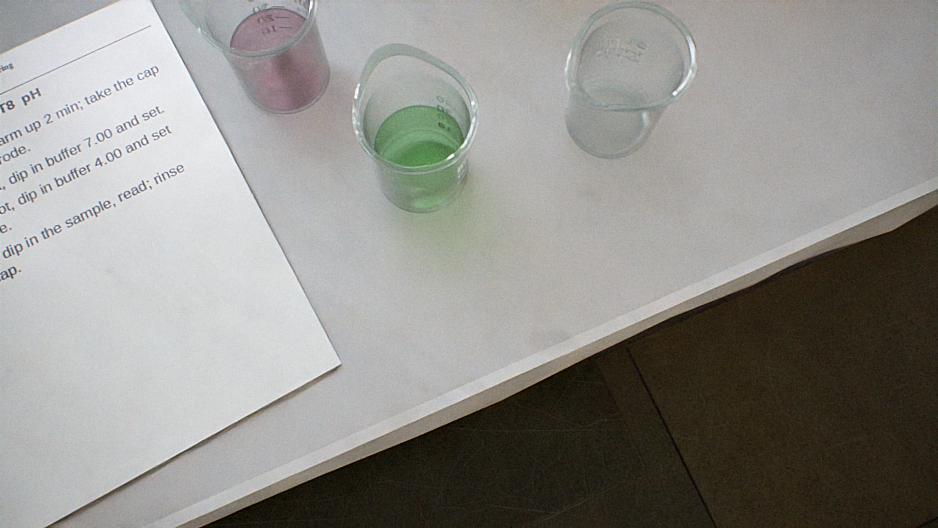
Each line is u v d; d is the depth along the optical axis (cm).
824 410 106.7
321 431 31.4
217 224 33.5
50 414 31.1
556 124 35.4
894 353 109.1
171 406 31.3
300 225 33.7
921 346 109.5
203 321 32.3
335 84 35.7
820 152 35.3
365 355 32.2
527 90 35.8
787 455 104.9
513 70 36.1
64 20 36.3
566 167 34.8
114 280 32.7
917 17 37.4
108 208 33.6
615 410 61.6
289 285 32.8
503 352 32.4
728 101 35.9
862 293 111.5
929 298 111.5
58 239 33.1
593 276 33.4
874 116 35.8
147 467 30.6
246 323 32.3
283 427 31.4
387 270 33.3
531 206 34.2
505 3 37.1
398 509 59.1
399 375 32.0
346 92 35.6
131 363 31.7
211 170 34.2
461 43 36.4
